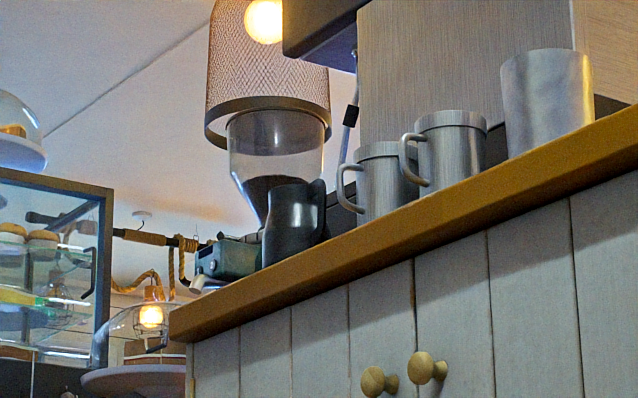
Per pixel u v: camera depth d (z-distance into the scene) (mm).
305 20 1806
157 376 2542
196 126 4837
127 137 4945
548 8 1416
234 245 2444
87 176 5361
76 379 2789
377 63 1656
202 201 5656
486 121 1467
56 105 4655
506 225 1254
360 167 1432
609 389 1115
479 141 1357
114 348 6914
